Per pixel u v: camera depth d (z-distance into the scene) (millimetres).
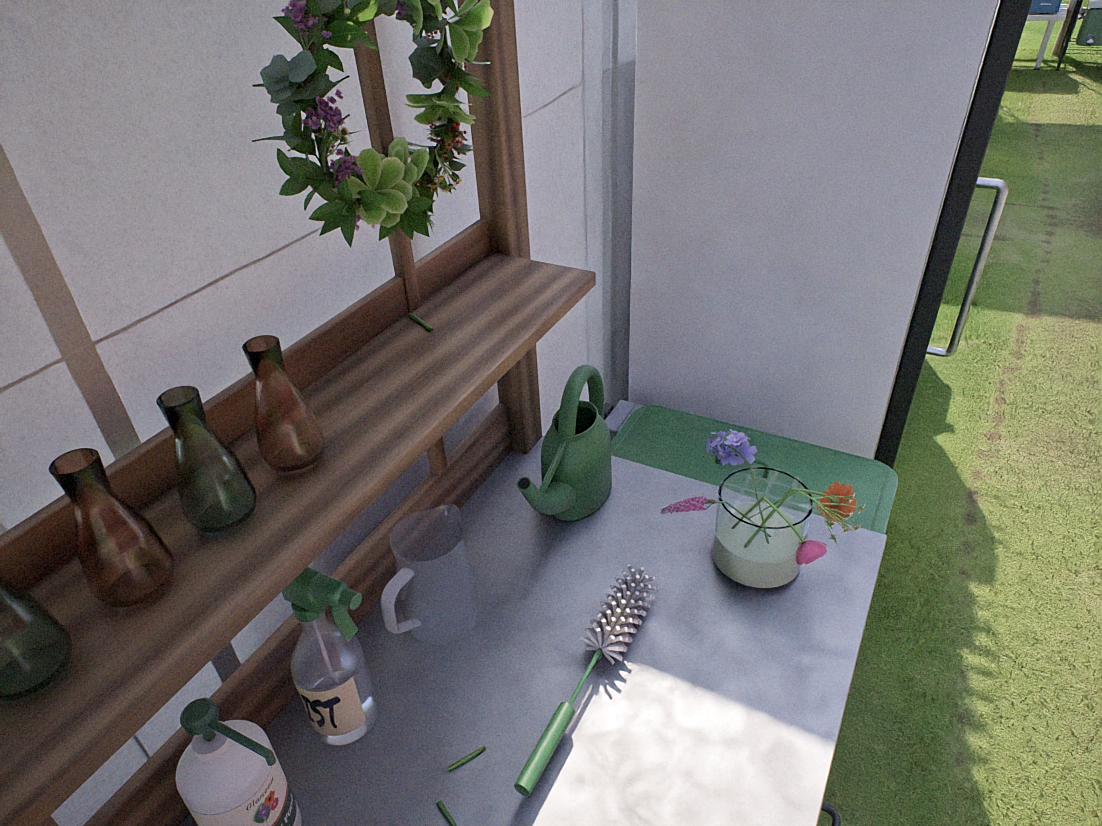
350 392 864
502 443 1338
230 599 628
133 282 771
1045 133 5266
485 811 863
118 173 731
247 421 810
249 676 907
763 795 865
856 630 1037
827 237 1420
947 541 2323
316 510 709
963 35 1169
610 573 1135
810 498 1036
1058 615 2096
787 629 1042
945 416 2816
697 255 1561
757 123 1370
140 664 581
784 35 1277
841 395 1581
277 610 1080
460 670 1011
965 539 2328
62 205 695
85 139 698
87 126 697
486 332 961
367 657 1034
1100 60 6680
